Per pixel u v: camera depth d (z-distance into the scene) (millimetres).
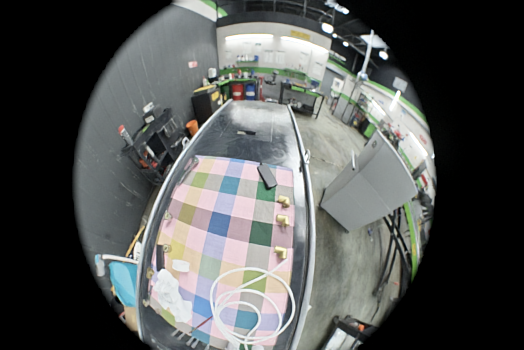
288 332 103
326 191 1146
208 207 320
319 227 1030
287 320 132
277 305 166
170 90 1023
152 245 219
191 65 1147
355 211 703
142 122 747
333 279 661
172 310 101
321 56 1263
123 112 371
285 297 179
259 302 174
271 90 2714
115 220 422
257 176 388
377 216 474
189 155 451
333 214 989
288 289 188
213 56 1592
